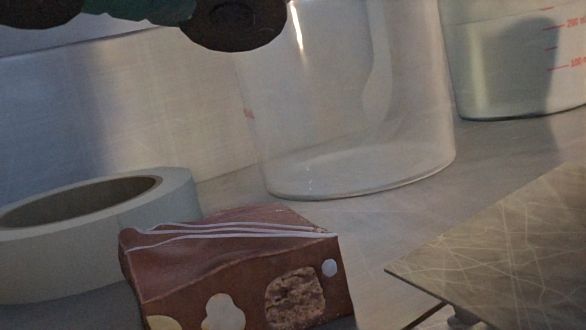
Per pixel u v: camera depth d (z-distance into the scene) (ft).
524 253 0.499
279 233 0.595
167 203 0.825
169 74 1.198
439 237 0.525
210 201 1.078
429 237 0.710
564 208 0.564
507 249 0.505
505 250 0.504
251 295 0.537
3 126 1.061
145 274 0.553
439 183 0.904
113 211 0.790
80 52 1.114
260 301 0.540
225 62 1.253
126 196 1.006
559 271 0.478
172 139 1.211
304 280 0.550
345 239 0.760
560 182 0.611
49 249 0.756
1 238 0.774
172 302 0.517
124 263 0.663
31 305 0.764
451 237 0.525
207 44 0.290
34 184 1.093
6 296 0.782
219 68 1.248
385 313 0.557
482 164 0.953
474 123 1.247
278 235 0.587
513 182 0.838
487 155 0.996
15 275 0.768
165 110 1.200
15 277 0.769
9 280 0.773
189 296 0.521
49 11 0.263
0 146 1.061
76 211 1.007
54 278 0.764
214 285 0.526
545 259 0.491
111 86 1.145
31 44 1.146
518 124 1.160
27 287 0.769
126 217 0.781
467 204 0.792
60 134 1.108
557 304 0.445
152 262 0.581
